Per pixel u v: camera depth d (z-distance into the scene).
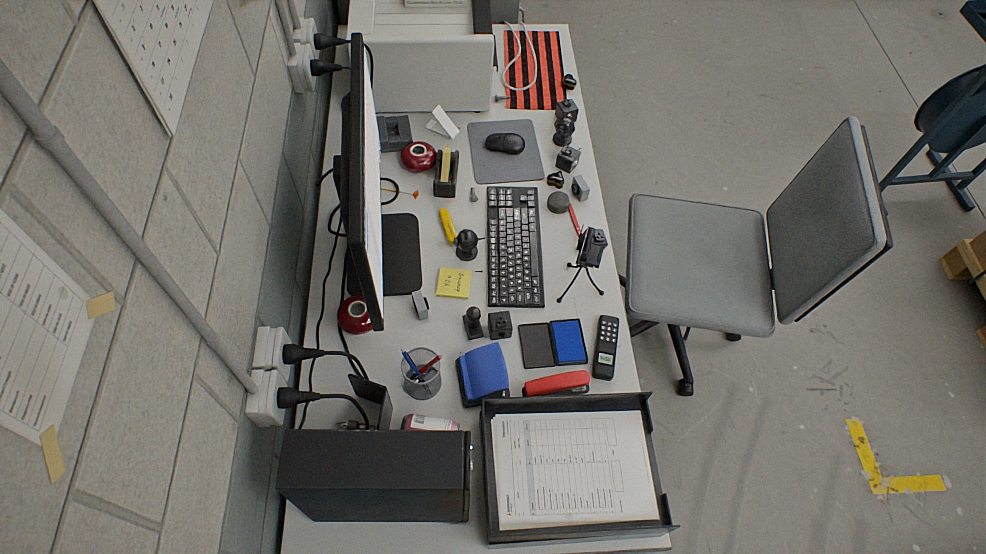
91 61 0.610
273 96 1.255
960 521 1.928
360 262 1.030
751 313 1.766
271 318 1.192
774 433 2.057
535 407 1.232
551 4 3.247
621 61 3.026
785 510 1.927
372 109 1.359
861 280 2.393
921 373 2.192
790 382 2.156
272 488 1.165
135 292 0.682
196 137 0.861
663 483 1.957
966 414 2.116
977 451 2.049
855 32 3.213
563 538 1.111
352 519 1.139
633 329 2.133
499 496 1.139
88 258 0.595
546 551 1.155
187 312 0.783
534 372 1.345
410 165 1.599
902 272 2.420
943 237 2.519
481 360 1.290
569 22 3.173
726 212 1.959
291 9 1.388
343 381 1.319
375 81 1.635
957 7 3.361
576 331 1.386
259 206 1.140
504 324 1.340
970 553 1.879
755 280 1.822
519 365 1.353
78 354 0.573
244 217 1.054
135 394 0.675
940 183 2.675
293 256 1.375
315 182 1.627
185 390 0.802
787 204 1.798
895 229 2.532
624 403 1.241
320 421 1.271
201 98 0.883
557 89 1.818
